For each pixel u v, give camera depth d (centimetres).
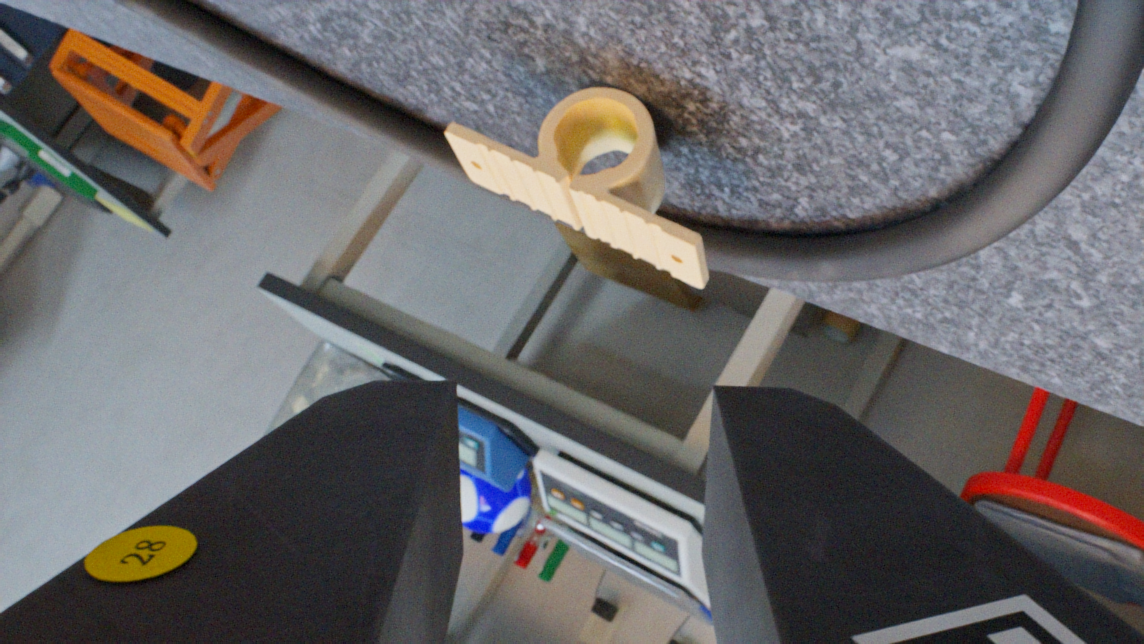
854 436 12.0
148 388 287.8
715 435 12.8
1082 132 17.8
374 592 8.7
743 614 10.3
